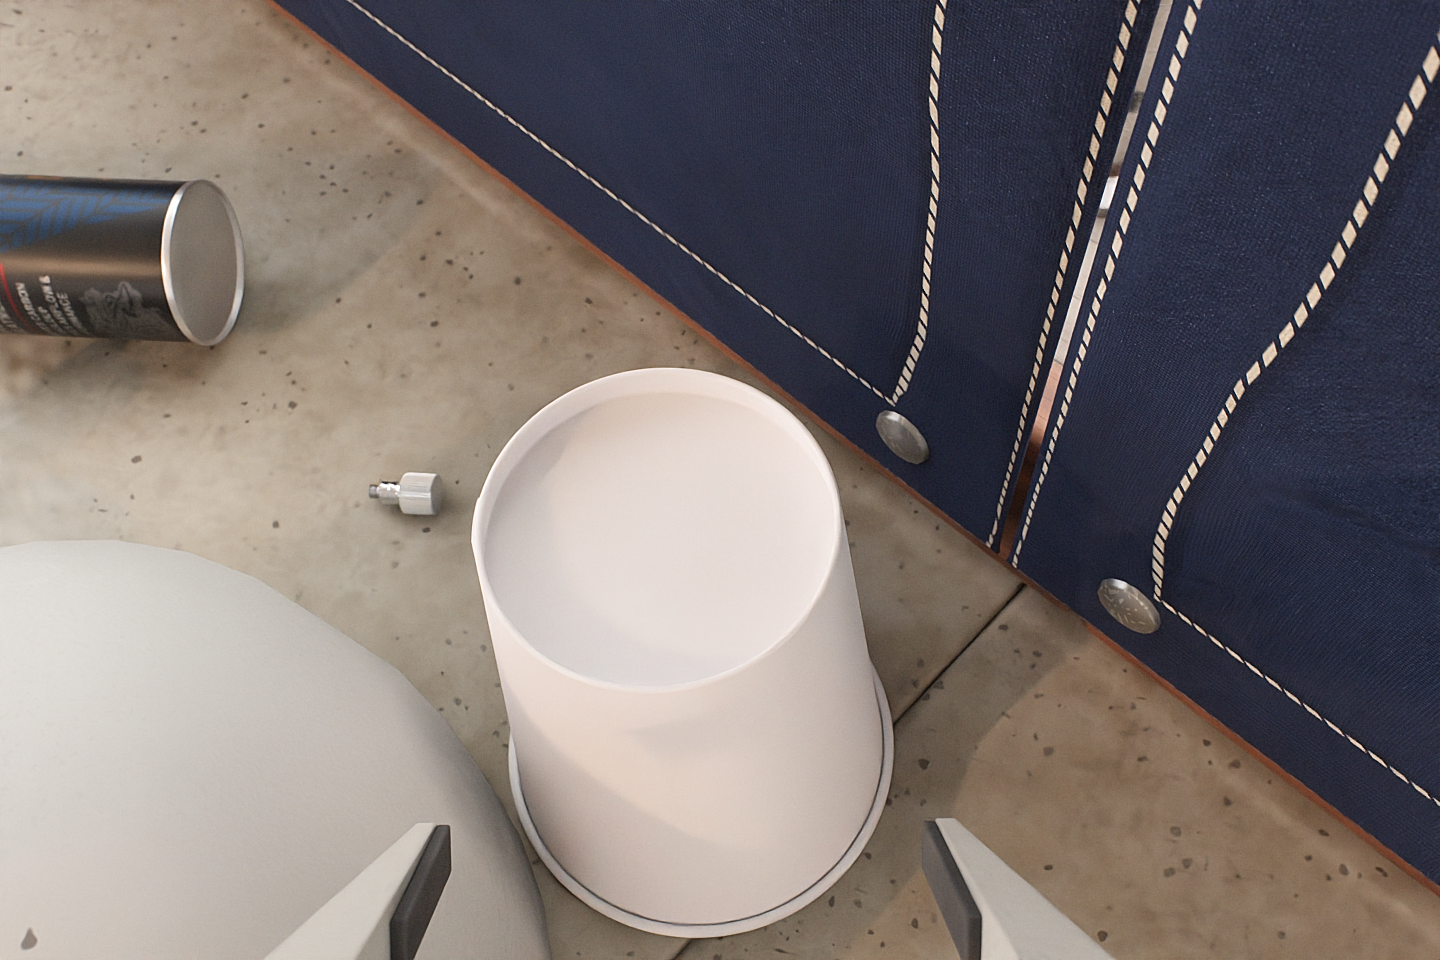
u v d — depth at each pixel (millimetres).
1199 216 199
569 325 383
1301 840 307
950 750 320
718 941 303
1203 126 187
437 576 348
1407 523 211
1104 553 285
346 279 395
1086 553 290
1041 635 333
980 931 168
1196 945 297
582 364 377
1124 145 353
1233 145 185
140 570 246
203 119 427
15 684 210
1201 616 274
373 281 394
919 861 309
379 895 169
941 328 270
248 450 369
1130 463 254
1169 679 302
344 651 251
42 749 204
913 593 340
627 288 388
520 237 399
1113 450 255
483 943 247
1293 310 198
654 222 332
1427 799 261
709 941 303
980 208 234
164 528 359
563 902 308
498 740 327
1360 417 203
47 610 221
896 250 262
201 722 213
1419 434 197
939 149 231
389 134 420
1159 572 274
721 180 293
